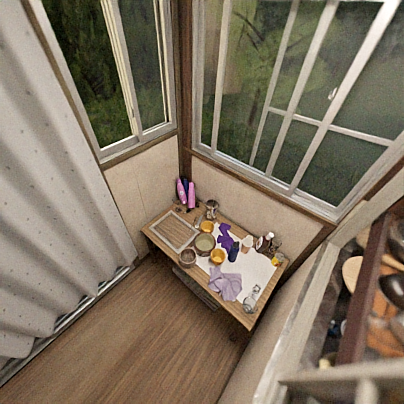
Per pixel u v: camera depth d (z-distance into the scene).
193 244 1.602
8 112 0.785
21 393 1.544
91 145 1.141
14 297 1.260
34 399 1.523
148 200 1.823
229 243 1.724
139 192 1.675
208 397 1.537
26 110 0.818
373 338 0.664
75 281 1.492
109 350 1.720
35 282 1.254
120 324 1.852
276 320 1.195
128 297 2.019
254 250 1.685
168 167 1.810
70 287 1.608
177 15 1.158
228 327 1.853
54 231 1.228
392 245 0.836
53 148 0.954
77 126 1.006
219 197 1.849
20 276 1.145
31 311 1.397
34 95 0.774
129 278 2.156
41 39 0.789
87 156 1.103
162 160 1.699
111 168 1.339
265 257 1.641
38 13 0.762
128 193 1.580
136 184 1.600
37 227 1.088
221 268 1.566
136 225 1.869
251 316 1.333
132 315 1.906
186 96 1.443
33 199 1.019
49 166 1.006
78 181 1.120
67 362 1.666
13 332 1.392
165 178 1.856
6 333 1.338
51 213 1.108
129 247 1.873
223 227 1.844
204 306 1.975
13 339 1.385
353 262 1.123
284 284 1.792
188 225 1.845
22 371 1.631
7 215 0.906
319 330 0.936
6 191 0.911
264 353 1.006
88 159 1.114
